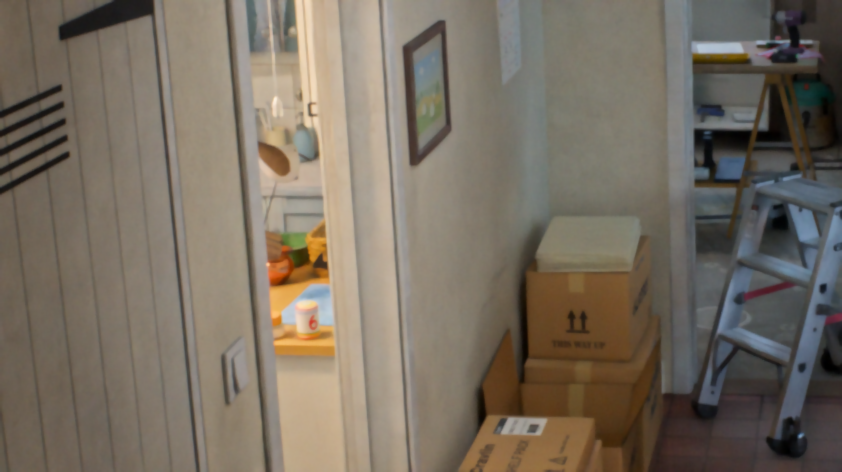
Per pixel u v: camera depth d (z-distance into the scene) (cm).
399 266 384.4
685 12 560.1
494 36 489.3
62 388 222.2
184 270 261.8
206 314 270.7
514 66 516.1
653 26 561.0
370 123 375.8
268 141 578.7
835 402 581.2
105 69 234.4
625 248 518.6
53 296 219.5
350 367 391.5
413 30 398.2
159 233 253.2
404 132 390.7
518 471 418.7
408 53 388.2
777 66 744.2
